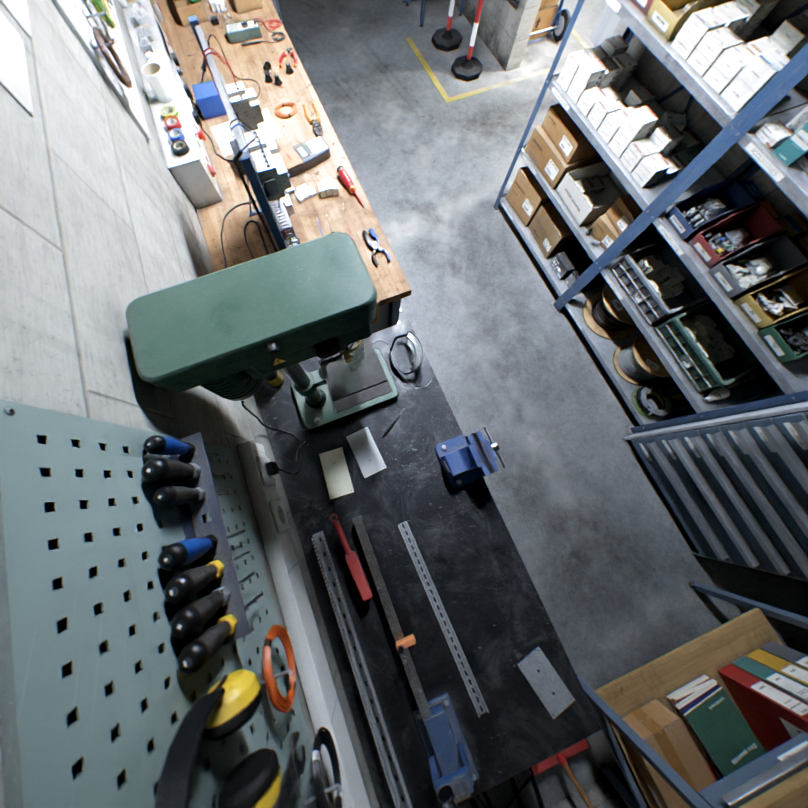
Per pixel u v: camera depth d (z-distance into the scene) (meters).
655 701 1.344
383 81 2.885
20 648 0.254
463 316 2.241
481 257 2.372
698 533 1.716
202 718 0.339
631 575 1.796
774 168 1.056
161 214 0.962
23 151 0.488
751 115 1.060
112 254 0.621
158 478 0.443
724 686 1.368
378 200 2.522
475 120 2.748
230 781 0.380
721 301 1.326
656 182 1.485
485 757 0.914
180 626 0.389
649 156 1.427
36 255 0.437
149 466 0.441
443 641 0.991
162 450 0.472
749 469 1.368
